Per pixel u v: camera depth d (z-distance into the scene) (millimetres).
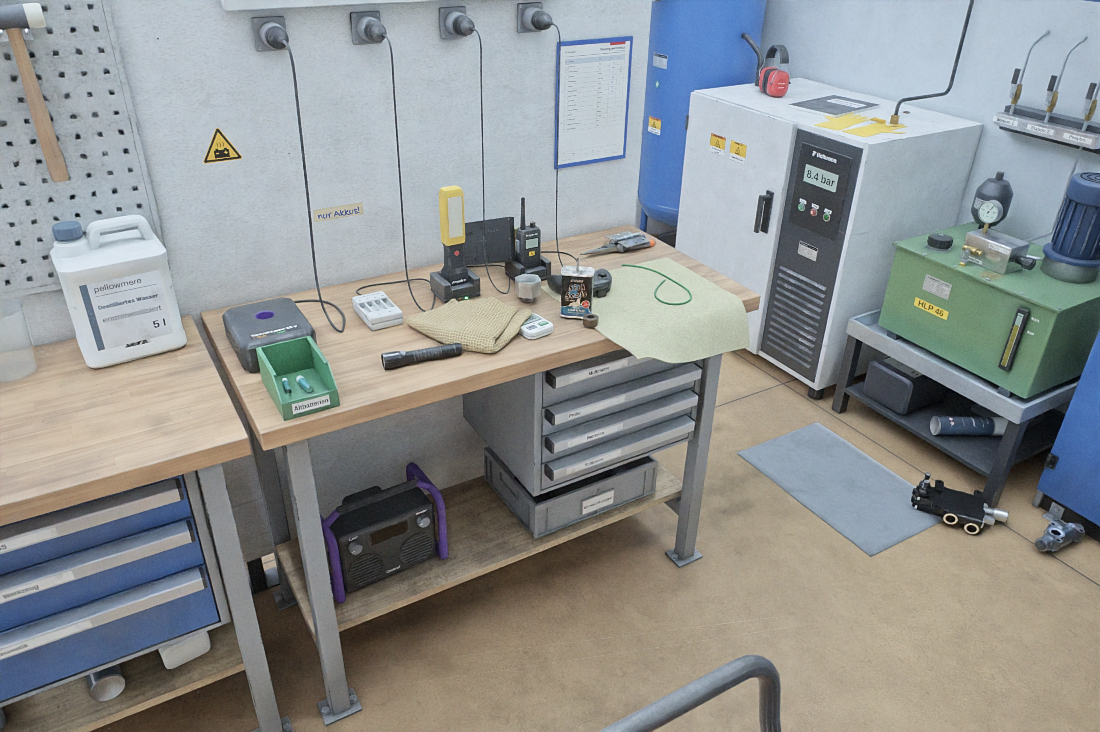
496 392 2056
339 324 1836
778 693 1028
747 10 3411
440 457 2441
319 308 1902
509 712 1997
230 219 1821
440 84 1931
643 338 1801
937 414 2957
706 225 3466
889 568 2446
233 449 1457
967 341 2699
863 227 2872
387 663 2116
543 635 2204
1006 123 2800
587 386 1940
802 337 3171
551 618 2255
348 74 1813
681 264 2163
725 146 3250
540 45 2018
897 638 2217
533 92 2065
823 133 2845
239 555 1627
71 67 1532
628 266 2136
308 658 2125
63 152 1586
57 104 1546
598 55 2107
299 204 1886
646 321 1864
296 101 1628
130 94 1616
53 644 1524
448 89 1947
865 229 2883
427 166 2006
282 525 2155
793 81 3551
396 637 2189
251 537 2223
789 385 3336
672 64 3541
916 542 2546
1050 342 2486
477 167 2077
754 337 3378
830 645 2193
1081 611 2313
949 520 2596
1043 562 2480
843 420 3124
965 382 2628
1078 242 2532
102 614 1510
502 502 2336
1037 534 2588
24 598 1455
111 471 1369
